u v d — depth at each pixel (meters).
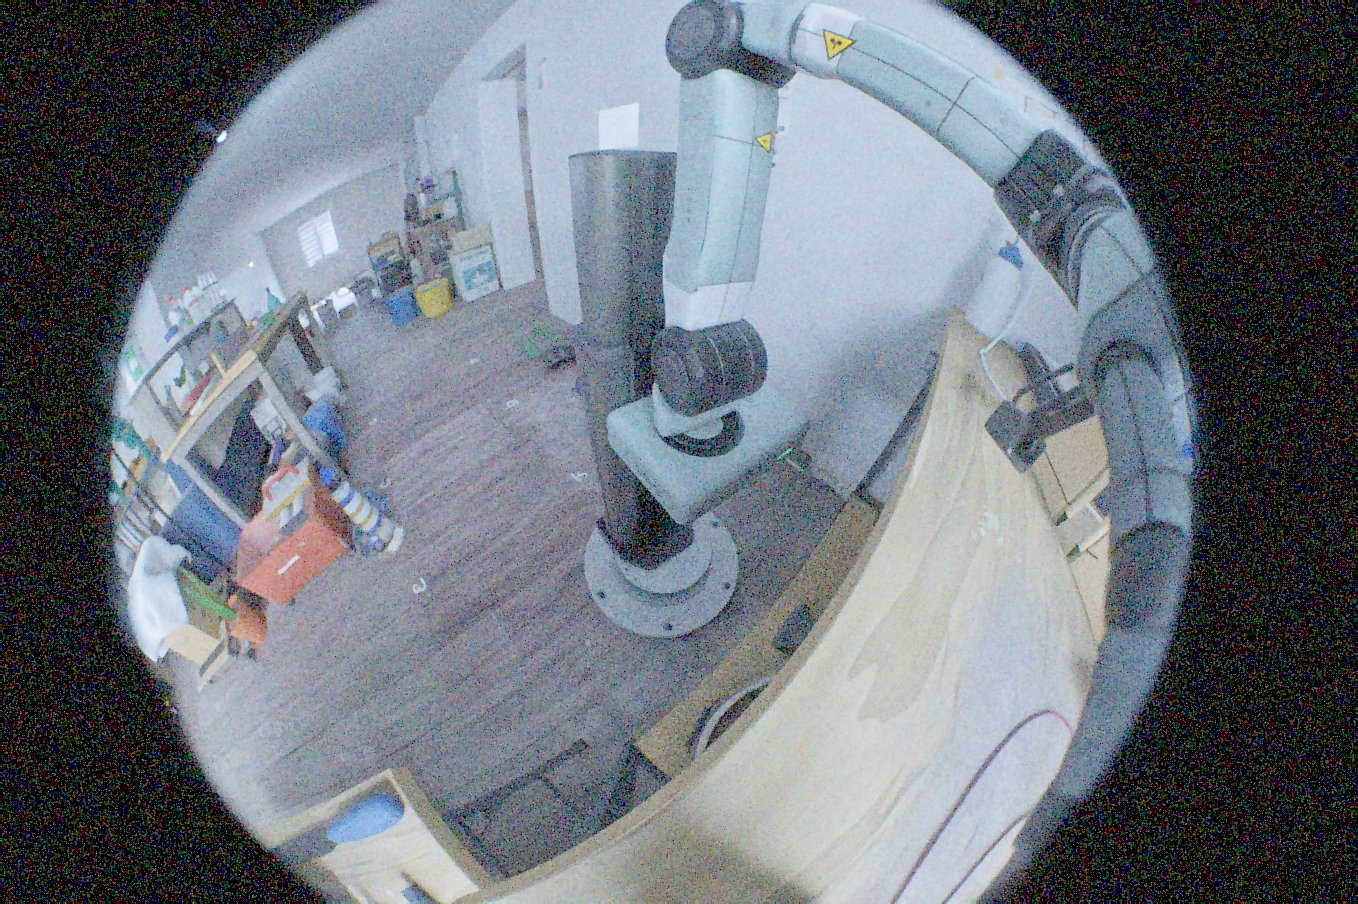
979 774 0.056
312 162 1.223
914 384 0.761
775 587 0.988
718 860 0.062
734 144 0.187
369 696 0.646
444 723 0.657
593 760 0.651
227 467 0.708
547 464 1.295
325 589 0.851
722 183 0.217
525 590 0.967
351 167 2.355
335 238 3.844
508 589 0.964
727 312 0.354
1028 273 0.321
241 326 0.515
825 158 0.547
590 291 0.393
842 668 0.114
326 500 0.871
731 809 0.078
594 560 0.996
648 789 0.600
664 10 0.335
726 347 0.361
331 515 0.865
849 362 0.903
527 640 0.865
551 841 0.461
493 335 2.014
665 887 0.054
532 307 2.287
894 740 0.087
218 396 0.416
